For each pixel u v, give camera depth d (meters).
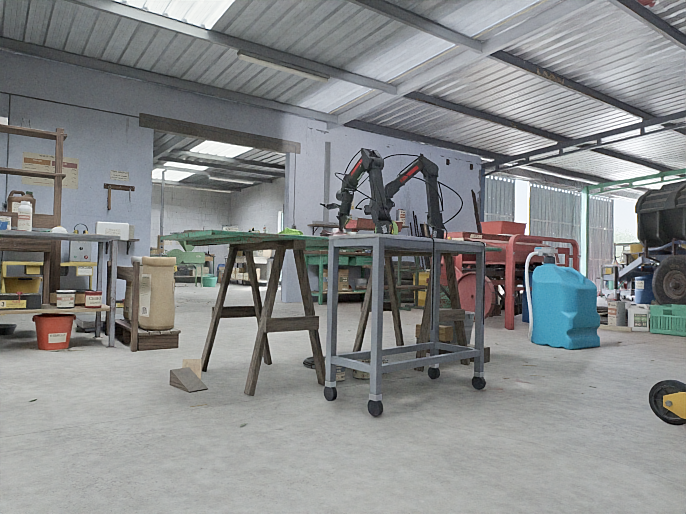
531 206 12.656
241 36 5.854
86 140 6.594
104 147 6.720
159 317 3.550
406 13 5.342
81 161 6.559
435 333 2.791
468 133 9.565
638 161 11.642
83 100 6.575
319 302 8.029
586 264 13.748
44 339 3.413
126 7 5.164
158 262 3.554
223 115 7.693
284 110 7.914
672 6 5.330
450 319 3.109
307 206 8.563
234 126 7.798
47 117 6.336
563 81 7.047
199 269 15.340
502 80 7.161
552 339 4.084
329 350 2.291
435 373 2.786
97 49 6.109
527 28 5.552
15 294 3.329
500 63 6.621
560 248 5.897
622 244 12.747
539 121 8.931
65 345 3.495
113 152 6.784
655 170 12.200
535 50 6.268
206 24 5.612
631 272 9.970
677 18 5.549
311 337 2.584
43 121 6.311
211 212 16.264
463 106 8.119
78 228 6.537
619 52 6.370
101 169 6.698
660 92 7.677
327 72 6.607
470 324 3.834
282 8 5.277
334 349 2.298
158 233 15.290
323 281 8.277
